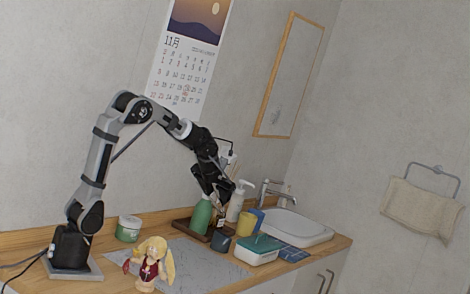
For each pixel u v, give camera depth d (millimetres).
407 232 2334
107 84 1474
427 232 2234
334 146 2500
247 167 2280
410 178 2330
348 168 2466
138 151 1673
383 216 2386
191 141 1456
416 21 2325
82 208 1332
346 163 2471
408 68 2339
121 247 1597
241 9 1867
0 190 1305
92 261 1419
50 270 1306
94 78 1430
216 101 1929
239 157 2197
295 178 2595
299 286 2045
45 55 1282
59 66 1325
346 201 2469
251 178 2343
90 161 1324
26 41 1228
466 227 2218
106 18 1395
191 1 1635
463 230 2224
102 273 1402
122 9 1429
